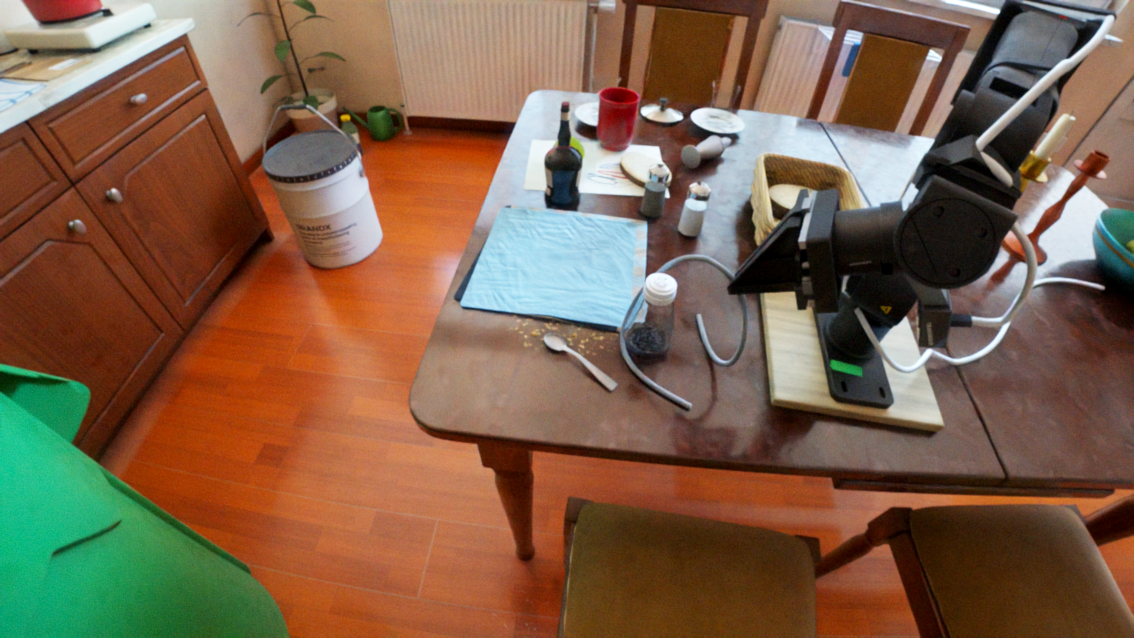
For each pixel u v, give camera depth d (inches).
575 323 23.59
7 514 14.38
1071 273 29.33
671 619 24.12
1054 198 36.58
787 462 19.14
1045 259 29.72
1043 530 27.75
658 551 26.75
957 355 23.58
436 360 21.72
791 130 40.29
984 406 21.39
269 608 35.55
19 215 33.68
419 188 83.03
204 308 60.80
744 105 89.32
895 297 18.11
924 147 40.57
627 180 32.83
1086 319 26.17
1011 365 23.27
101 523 19.33
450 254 71.48
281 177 56.48
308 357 57.20
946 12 71.99
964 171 11.45
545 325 23.52
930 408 20.50
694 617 24.21
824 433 20.13
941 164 11.84
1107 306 27.18
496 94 87.38
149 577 21.95
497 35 79.22
